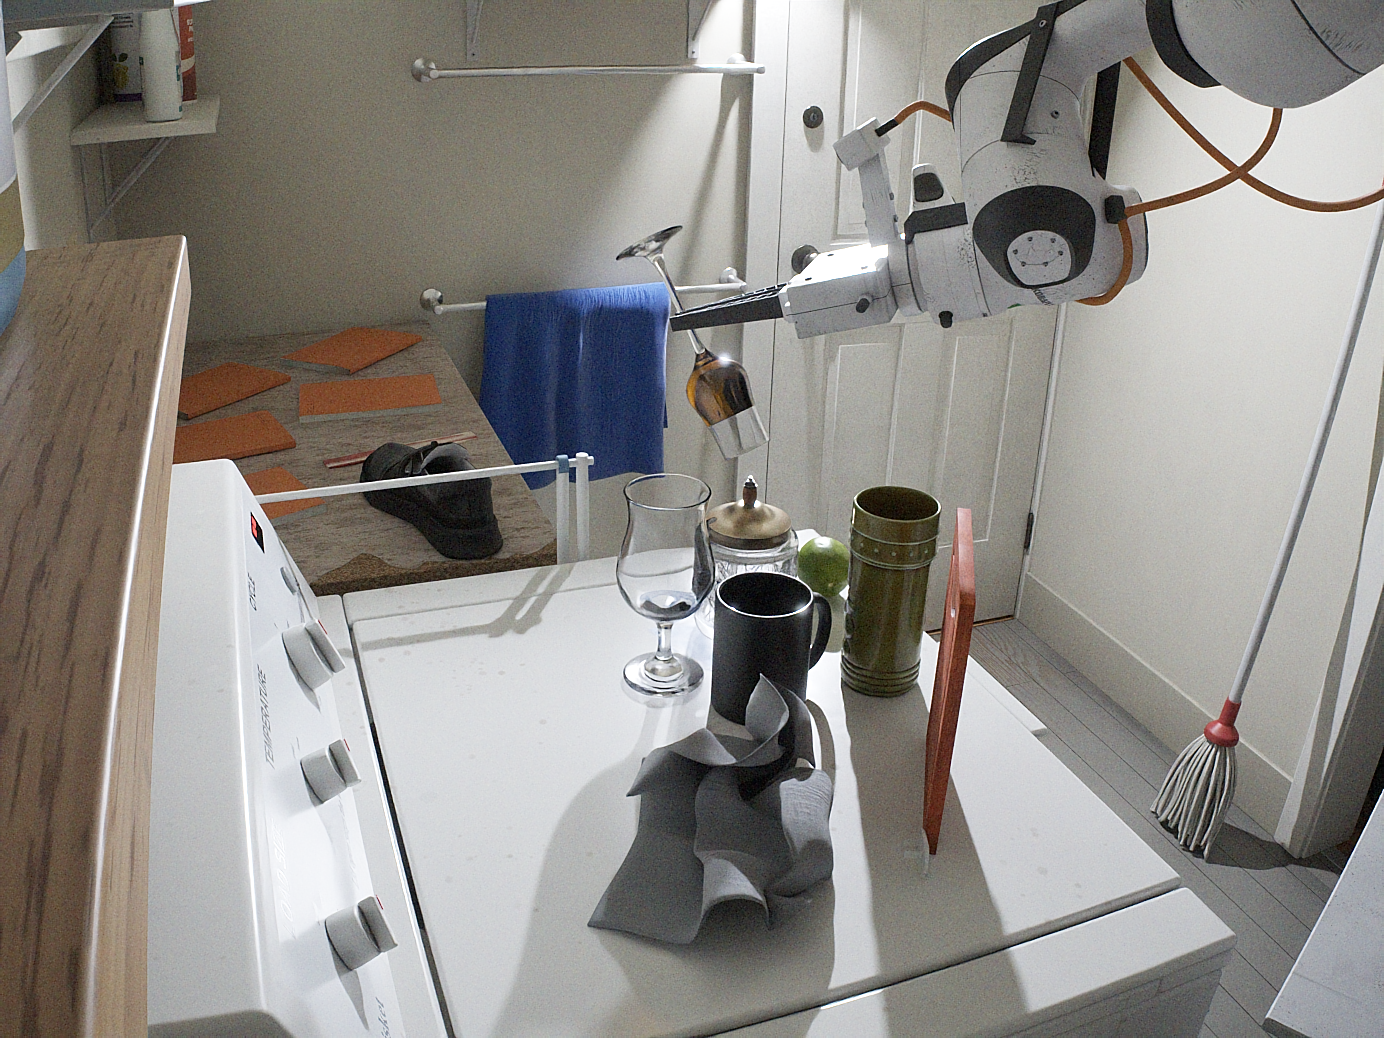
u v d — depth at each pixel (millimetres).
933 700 927
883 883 806
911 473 2749
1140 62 2344
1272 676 2208
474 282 2233
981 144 831
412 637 1097
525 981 717
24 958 80
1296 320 2054
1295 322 2057
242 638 801
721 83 2243
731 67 2117
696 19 2173
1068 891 795
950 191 2501
